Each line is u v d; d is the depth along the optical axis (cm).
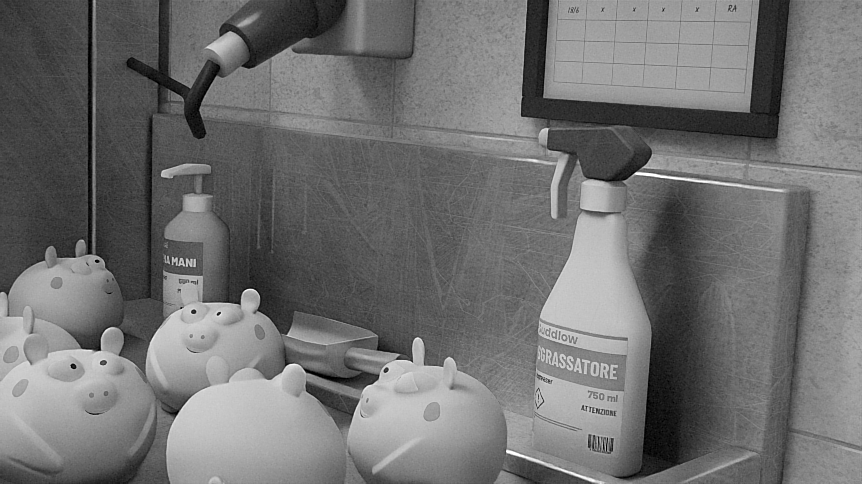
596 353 89.6
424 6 116.0
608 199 89.6
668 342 94.7
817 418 90.2
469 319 109.9
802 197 87.9
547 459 89.2
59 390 79.5
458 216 109.9
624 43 99.0
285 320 129.4
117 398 80.9
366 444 81.0
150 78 138.9
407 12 115.5
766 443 89.5
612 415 89.7
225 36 107.2
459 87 113.6
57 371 79.9
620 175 89.4
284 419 74.9
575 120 102.0
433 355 113.6
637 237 96.0
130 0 141.3
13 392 79.9
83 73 138.7
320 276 124.6
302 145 125.0
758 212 88.2
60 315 114.9
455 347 111.5
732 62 92.1
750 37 90.8
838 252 87.9
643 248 95.7
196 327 97.5
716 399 92.0
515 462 90.4
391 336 117.6
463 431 79.3
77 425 79.0
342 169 120.8
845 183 87.1
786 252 87.3
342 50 113.7
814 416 90.3
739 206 89.3
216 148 135.9
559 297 92.3
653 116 96.3
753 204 88.5
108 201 143.0
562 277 92.7
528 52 105.0
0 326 89.9
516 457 90.3
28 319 90.4
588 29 101.5
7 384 80.9
